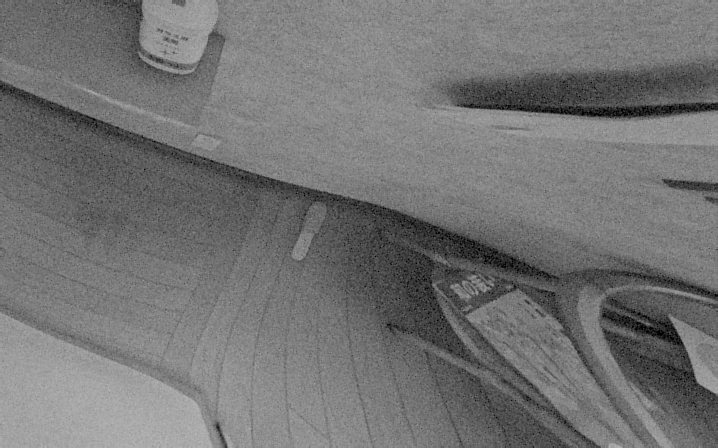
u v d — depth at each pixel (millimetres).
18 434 475
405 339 844
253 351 851
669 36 271
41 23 577
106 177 1215
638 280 633
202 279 1008
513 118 335
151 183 1200
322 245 1013
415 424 796
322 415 790
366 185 875
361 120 585
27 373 602
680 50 279
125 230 1118
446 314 777
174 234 1104
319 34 456
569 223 605
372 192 911
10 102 1361
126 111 1062
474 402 823
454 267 818
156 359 854
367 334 866
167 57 491
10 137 1291
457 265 799
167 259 1059
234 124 843
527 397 692
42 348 739
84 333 911
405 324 880
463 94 396
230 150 1019
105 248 1087
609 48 290
